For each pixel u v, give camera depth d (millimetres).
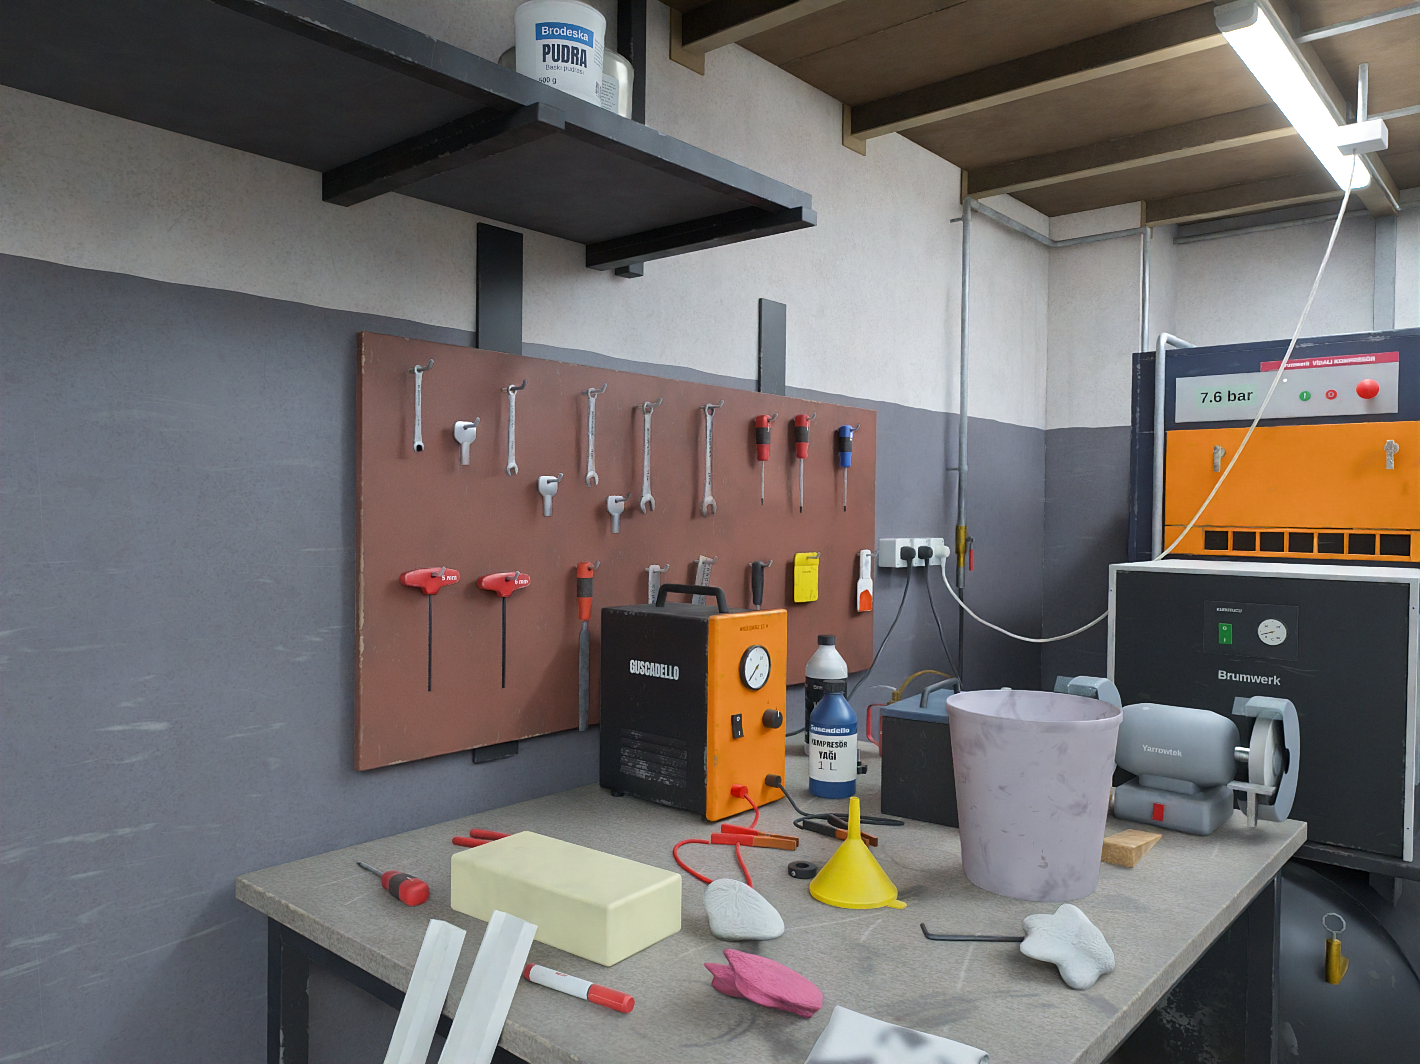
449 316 1651
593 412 1821
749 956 1044
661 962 1138
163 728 1335
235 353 1395
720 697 1631
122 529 1293
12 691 1206
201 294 1359
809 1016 1011
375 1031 1578
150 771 1324
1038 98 2435
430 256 1622
